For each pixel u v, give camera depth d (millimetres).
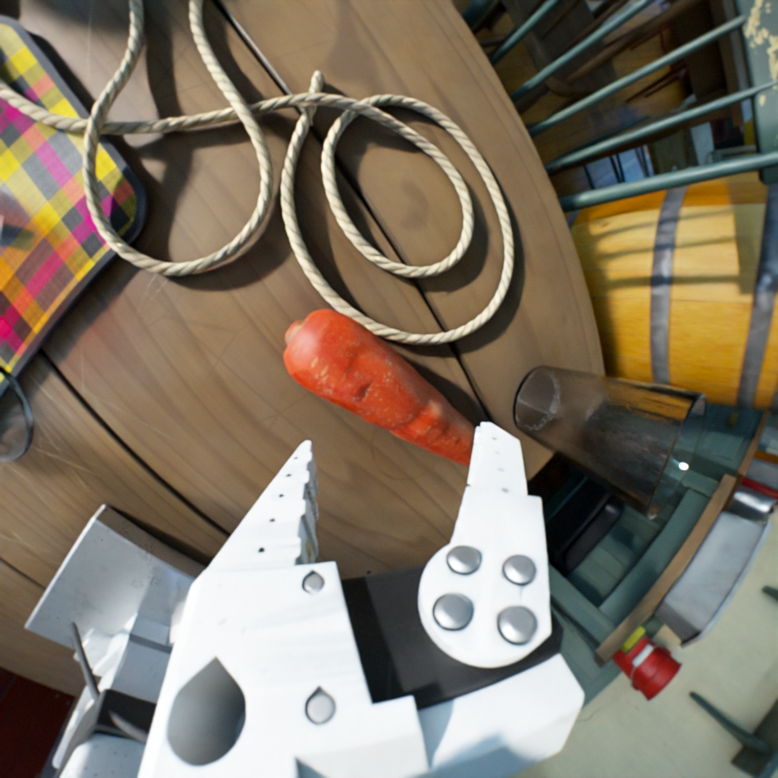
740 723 336
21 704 333
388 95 110
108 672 112
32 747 283
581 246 625
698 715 428
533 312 187
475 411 192
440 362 172
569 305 199
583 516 1011
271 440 152
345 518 182
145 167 90
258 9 77
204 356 128
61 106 62
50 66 53
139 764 56
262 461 153
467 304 167
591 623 651
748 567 453
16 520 103
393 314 155
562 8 353
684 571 602
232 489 151
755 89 101
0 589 104
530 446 225
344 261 138
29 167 65
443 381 177
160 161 92
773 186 233
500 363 188
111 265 99
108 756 51
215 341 128
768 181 131
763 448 832
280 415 150
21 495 103
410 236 144
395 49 105
